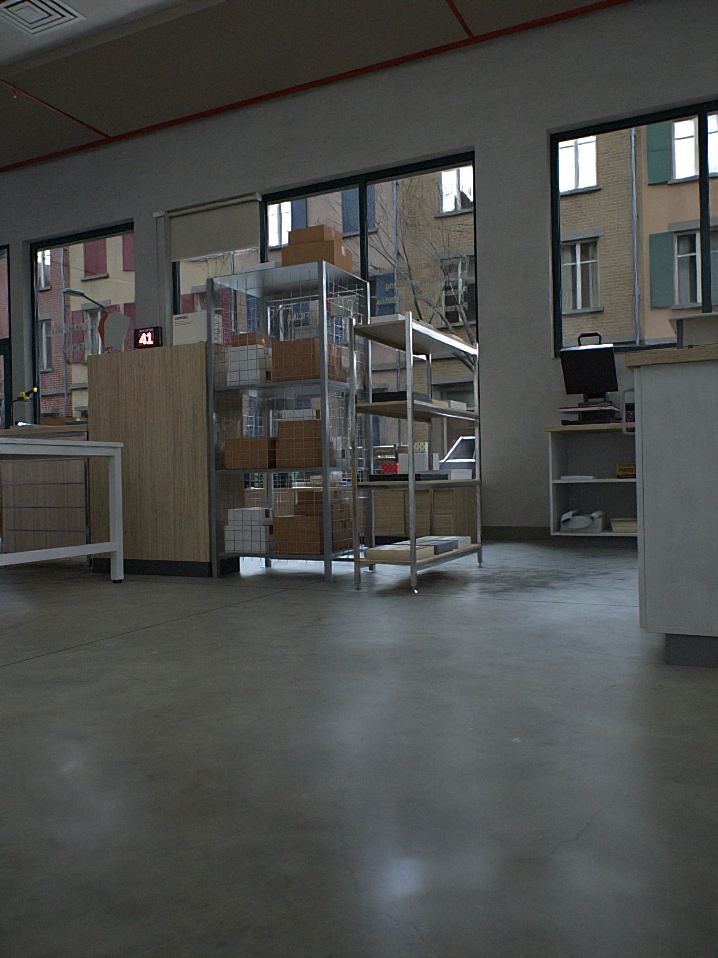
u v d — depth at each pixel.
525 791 1.348
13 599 3.704
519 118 6.370
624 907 0.984
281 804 1.316
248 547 4.275
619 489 6.043
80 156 8.477
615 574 4.141
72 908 1.008
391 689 2.008
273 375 4.204
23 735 1.704
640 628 2.715
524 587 3.742
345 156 7.068
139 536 4.573
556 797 1.320
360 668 2.234
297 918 0.975
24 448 3.684
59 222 8.623
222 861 1.124
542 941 0.916
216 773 1.460
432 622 2.906
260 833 1.210
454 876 1.068
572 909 0.982
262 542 4.233
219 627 2.896
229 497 4.538
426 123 6.724
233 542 4.319
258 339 4.295
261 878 1.074
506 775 1.421
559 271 6.351
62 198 8.600
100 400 4.695
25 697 2.006
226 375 4.534
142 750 1.593
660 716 1.742
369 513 4.504
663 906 0.984
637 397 2.225
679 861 1.096
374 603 3.366
